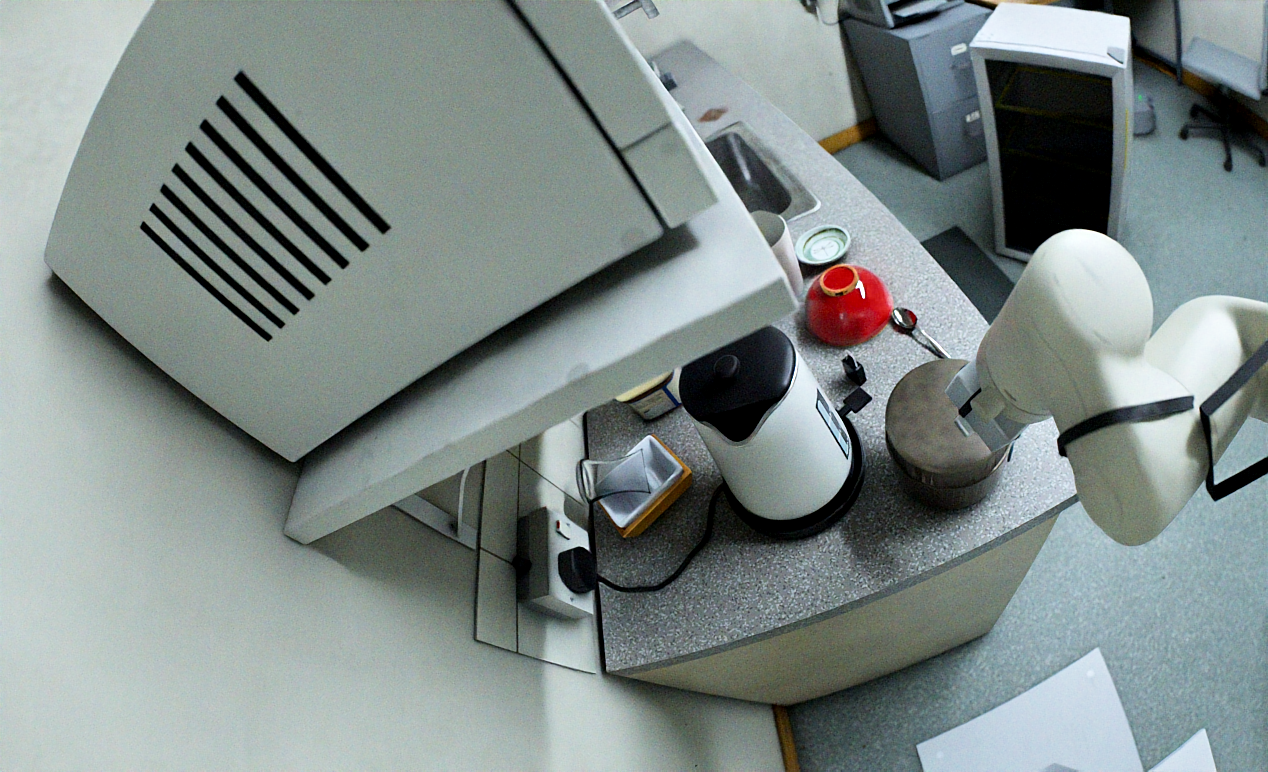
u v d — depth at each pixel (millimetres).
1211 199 1079
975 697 939
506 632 487
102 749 119
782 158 1041
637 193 226
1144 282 157
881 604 529
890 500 534
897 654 872
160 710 169
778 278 207
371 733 298
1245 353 120
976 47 1035
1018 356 220
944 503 475
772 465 479
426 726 346
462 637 437
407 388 326
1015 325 213
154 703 168
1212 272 1001
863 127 2377
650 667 585
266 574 291
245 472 310
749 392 449
